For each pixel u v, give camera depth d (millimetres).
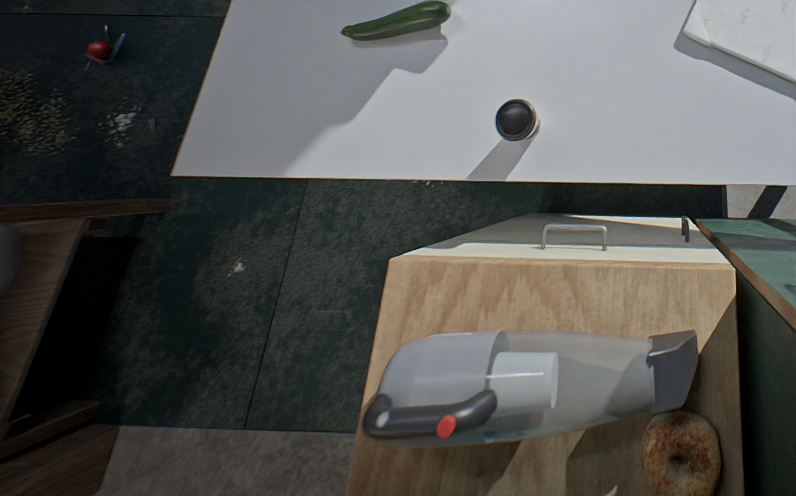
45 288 1197
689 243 850
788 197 1476
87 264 1427
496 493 556
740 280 697
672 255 720
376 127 805
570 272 637
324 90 829
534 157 785
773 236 976
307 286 1401
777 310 505
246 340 1354
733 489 555
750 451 614
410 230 1452
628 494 554
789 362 455
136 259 1431
